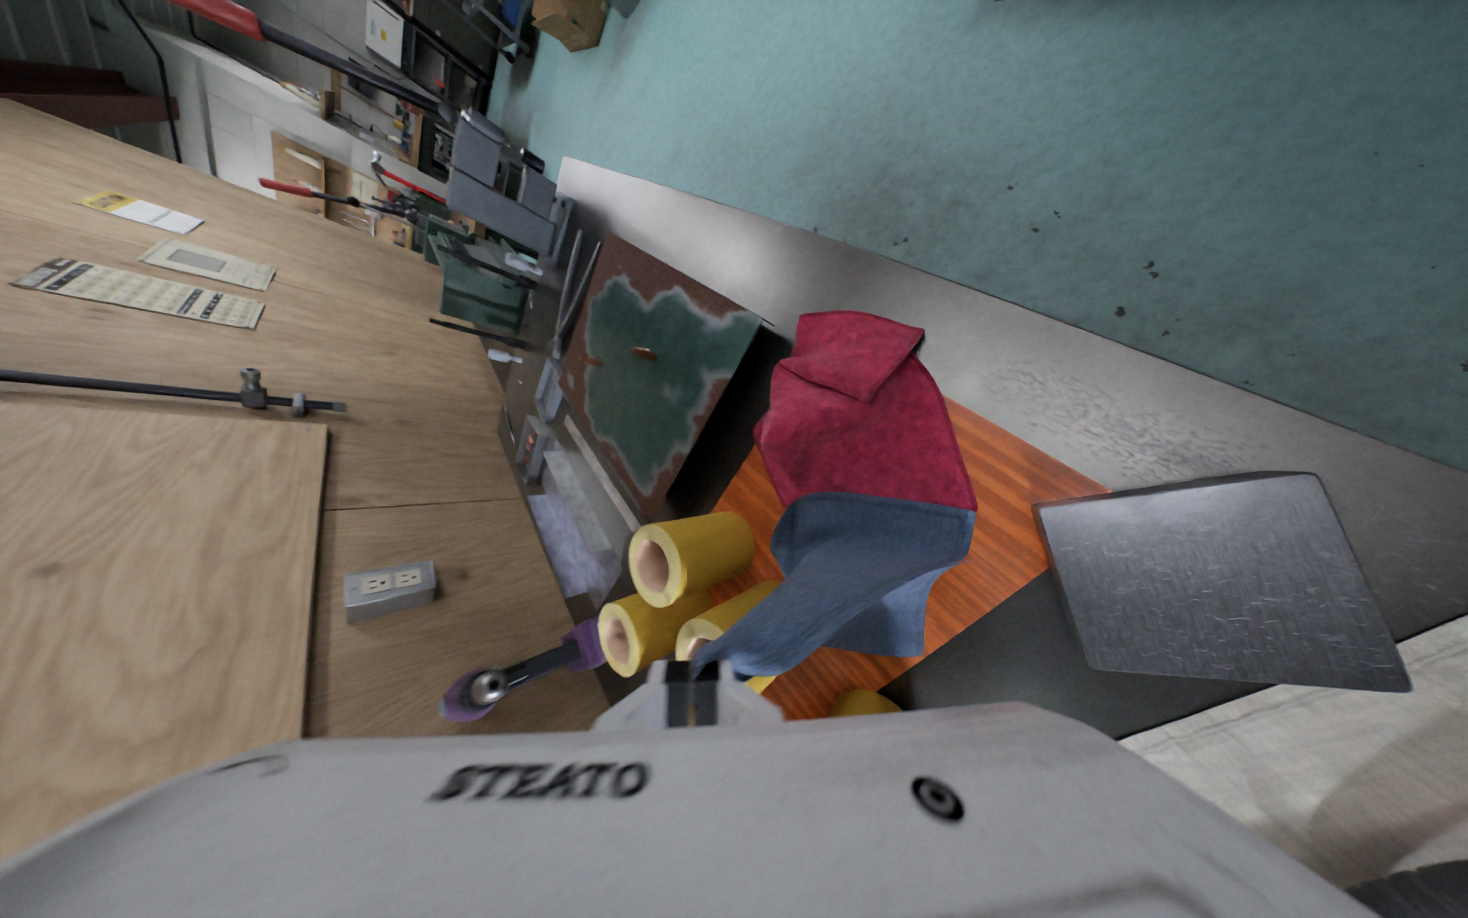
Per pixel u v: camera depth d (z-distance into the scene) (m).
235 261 1.016
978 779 0.058
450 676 0.492
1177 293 0.668
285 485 0.564
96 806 0.272
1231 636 0.145
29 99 1.171
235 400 0.637
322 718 0.392
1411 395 0.506
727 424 0.387
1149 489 0.169
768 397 0.350
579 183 0.646
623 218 0.537
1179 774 0.169
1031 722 0.072
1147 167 0.691
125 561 0.394
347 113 4.069
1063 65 0.774
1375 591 0.134
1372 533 0.135
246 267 1.020
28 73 1.390
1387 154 0.515
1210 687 0.163
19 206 0.754
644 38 1.962
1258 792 0.153
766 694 0.348
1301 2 0.562
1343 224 0.543
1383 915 0.121
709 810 0.052
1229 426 0.160
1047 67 0.793
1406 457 0.130
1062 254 0.786
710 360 0.343
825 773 0.059
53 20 1.509
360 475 0.673
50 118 1.132
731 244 0.382
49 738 0.284
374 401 0.856
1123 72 0.710
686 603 0.372
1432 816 0.125
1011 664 0.218
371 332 1.097
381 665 0.460
